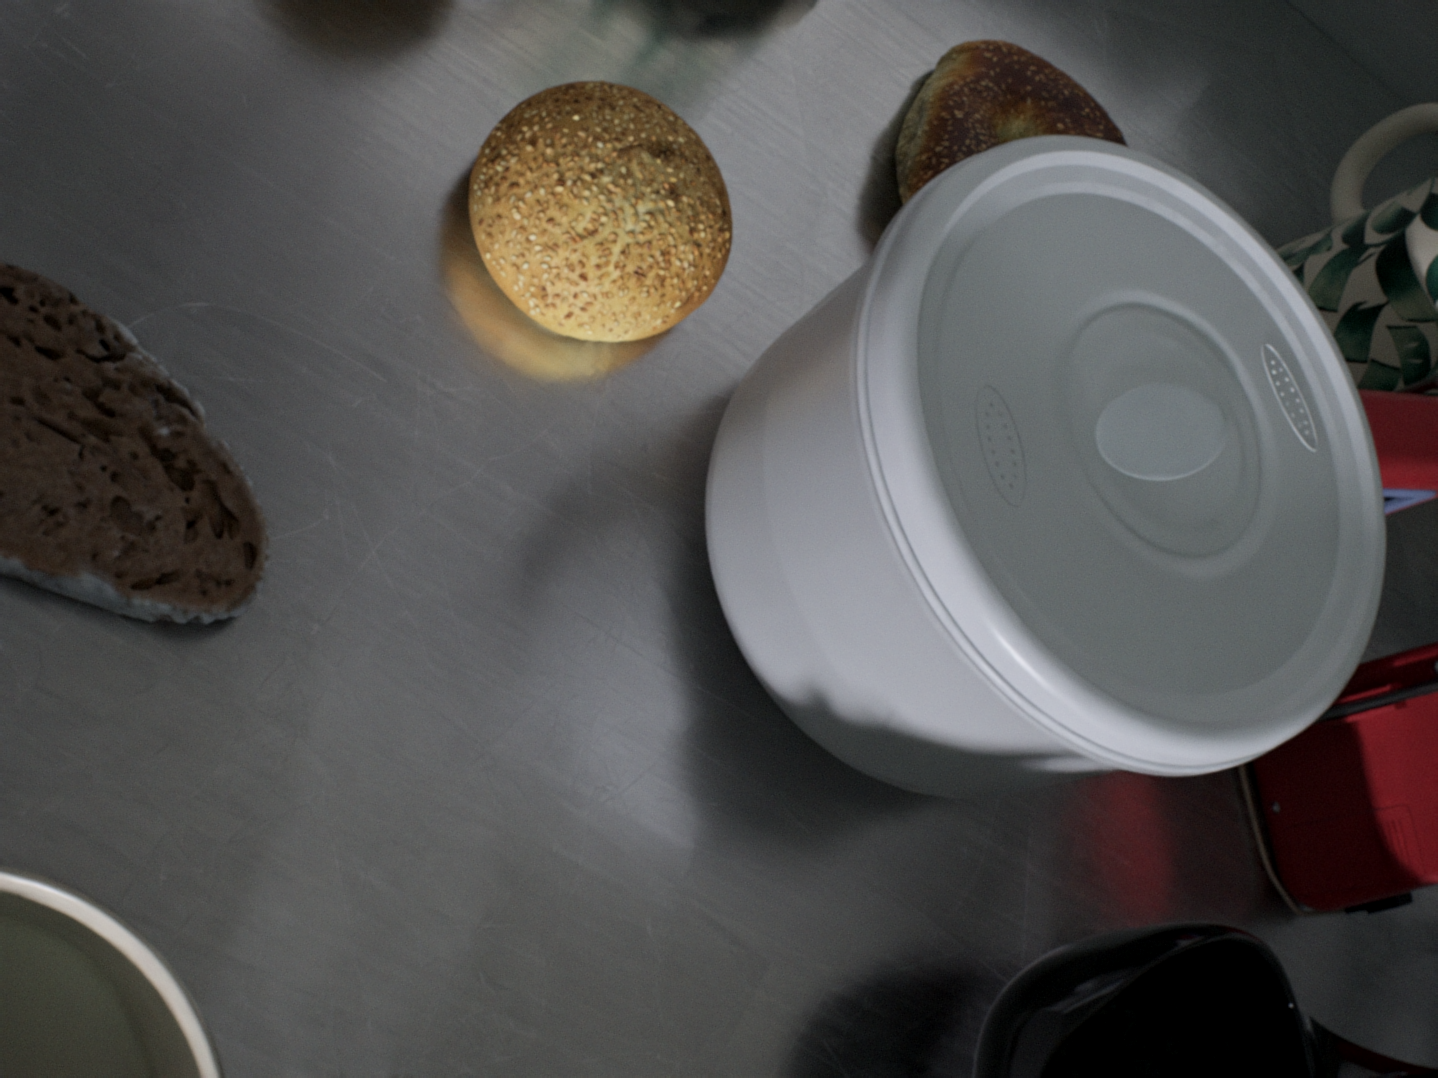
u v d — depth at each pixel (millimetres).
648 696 398
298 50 405
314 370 381
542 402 409
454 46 429
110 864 324
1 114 361
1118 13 576
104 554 330
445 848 361
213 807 339
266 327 378
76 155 367
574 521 403
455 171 417
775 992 390
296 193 392
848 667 360
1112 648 330
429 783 364
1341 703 453
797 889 402
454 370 399
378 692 365
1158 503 350
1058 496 336
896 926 413
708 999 381
